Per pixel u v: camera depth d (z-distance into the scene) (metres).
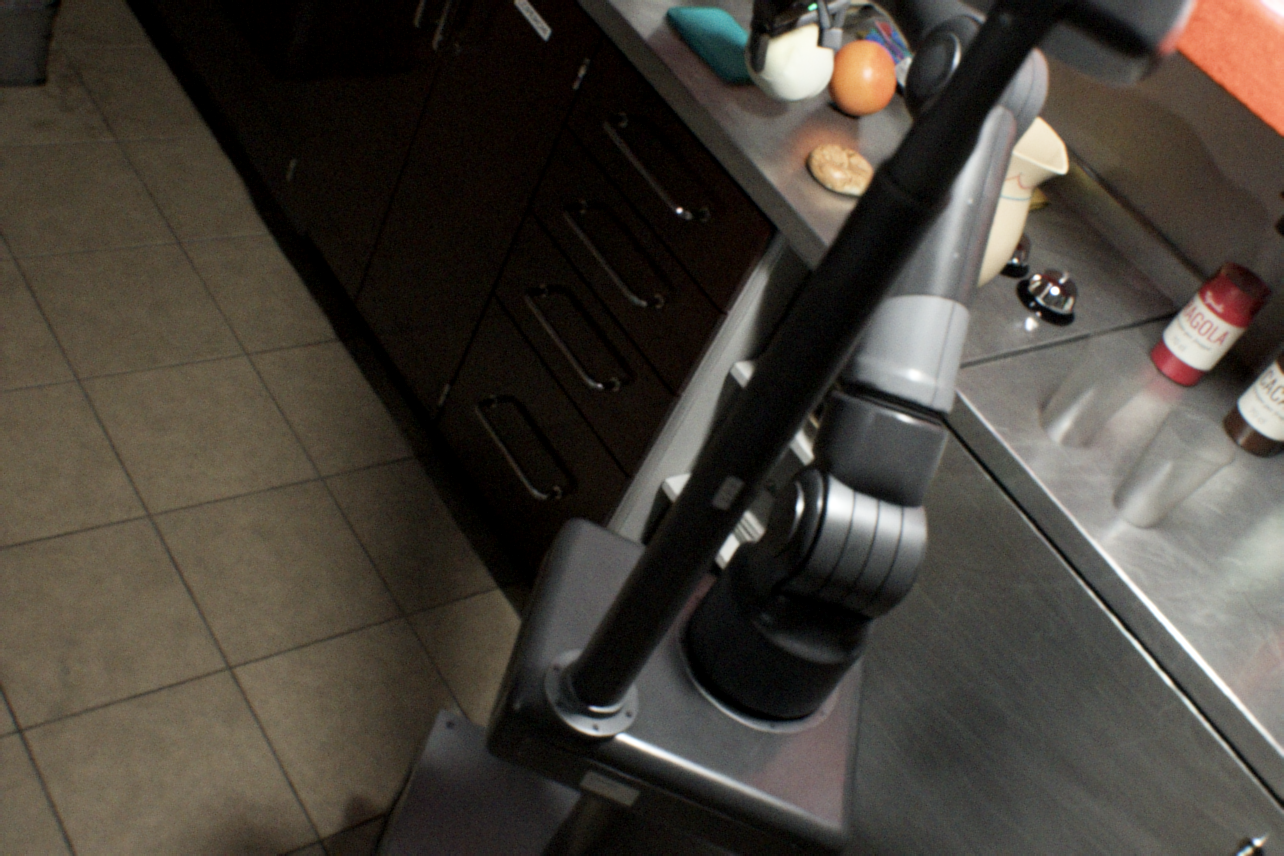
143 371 2.476
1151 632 1.506
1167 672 1.512
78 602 2.119
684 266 1.950
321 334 2.712
